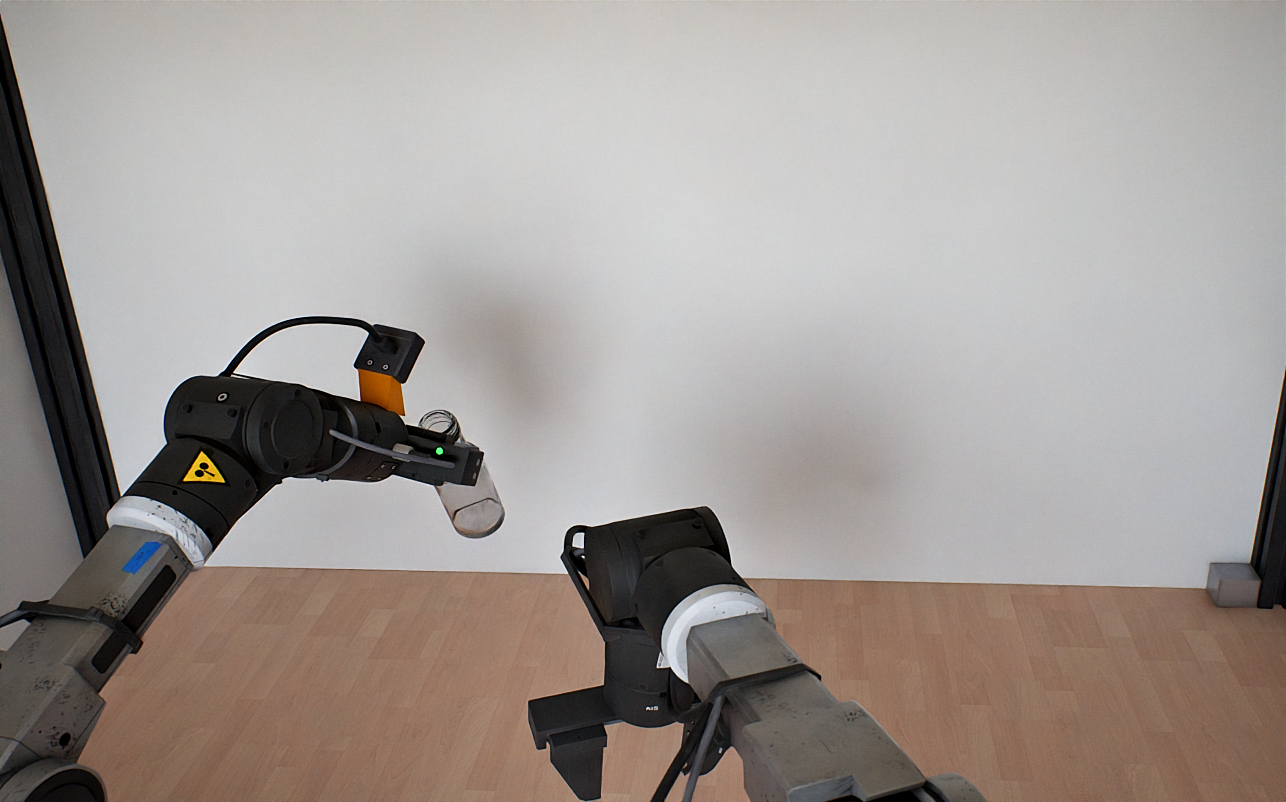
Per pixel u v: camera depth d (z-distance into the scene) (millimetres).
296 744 1134
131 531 664
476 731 1141
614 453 1330
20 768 575
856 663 1217
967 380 1250
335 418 764
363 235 1259
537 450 1339
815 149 1171
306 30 1179
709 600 612
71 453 1370
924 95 1139
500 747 1118
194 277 1300
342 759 1111
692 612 611
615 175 1203
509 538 1390
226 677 1239
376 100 1199
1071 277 1195
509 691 1197
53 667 601
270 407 706
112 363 1354
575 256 1242
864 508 1324
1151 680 1171
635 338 1272
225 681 1232
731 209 1204
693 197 1204
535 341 1286
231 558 1445
